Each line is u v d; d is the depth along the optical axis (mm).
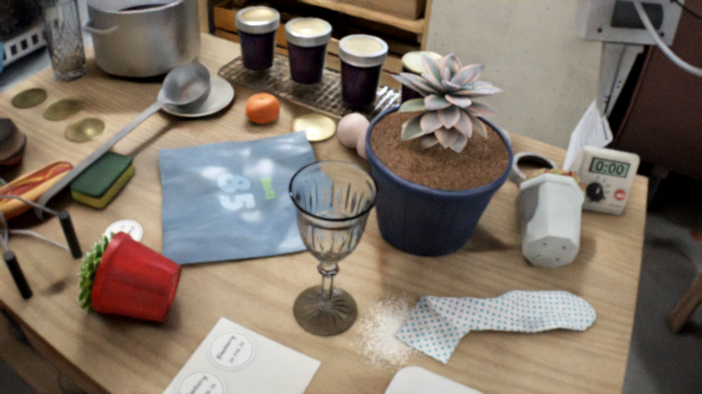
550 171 662
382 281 599
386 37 2570
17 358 1082
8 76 922
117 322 525
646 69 1429
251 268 605
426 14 2013
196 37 953
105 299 487
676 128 1455
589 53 1559
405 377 478
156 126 821
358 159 782
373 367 506
